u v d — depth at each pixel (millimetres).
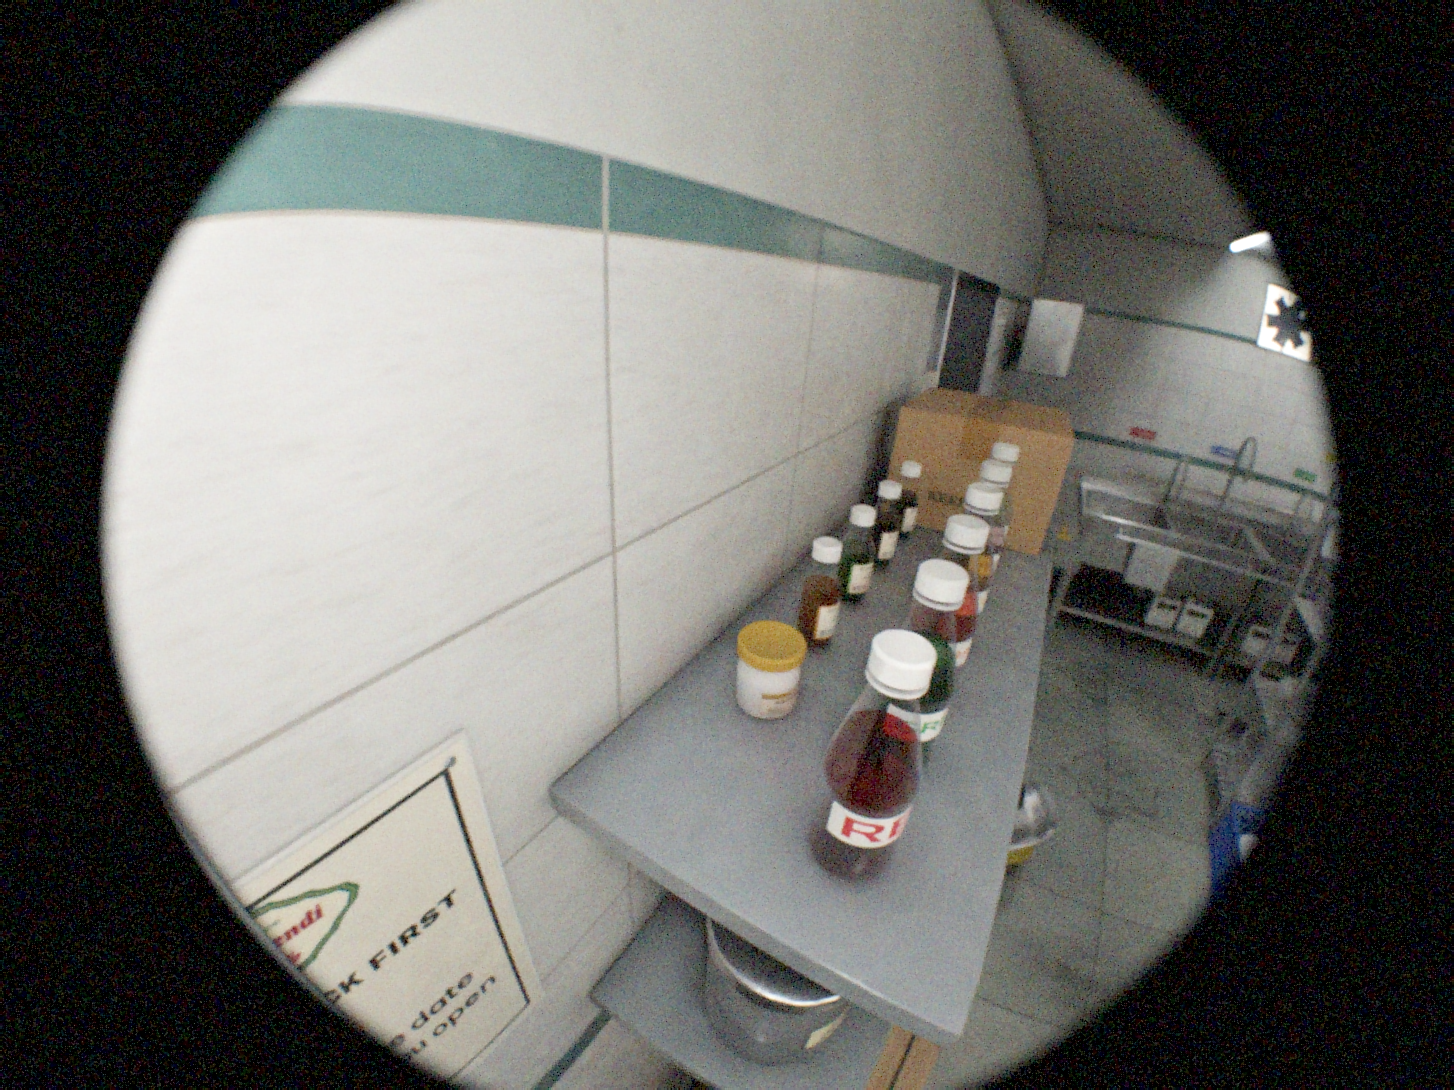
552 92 231
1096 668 3205
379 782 255
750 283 425
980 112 946
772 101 378
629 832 348
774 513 596
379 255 193
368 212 184
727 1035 471
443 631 269
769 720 450
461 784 301
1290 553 3016
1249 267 2730
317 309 180
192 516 162
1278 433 2942
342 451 203
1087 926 1752
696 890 317
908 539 793
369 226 186
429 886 296
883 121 561
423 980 306
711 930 439
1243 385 2989
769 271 444
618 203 287
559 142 243
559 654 352
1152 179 1805
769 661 421
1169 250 2981
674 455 401
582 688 383
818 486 696
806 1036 430
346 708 231
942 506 811
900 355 865
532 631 324
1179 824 2136
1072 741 2641
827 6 400
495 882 348
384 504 225
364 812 247
